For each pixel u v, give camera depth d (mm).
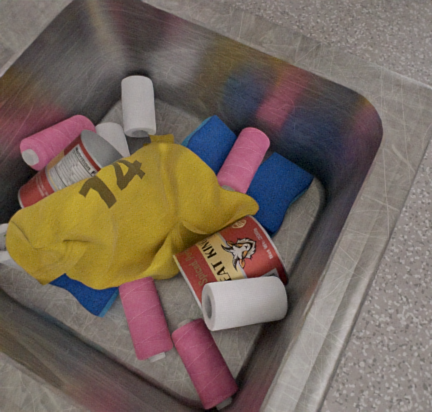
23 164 471
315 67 392
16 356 307
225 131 513
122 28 481
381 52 402
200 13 419
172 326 467
